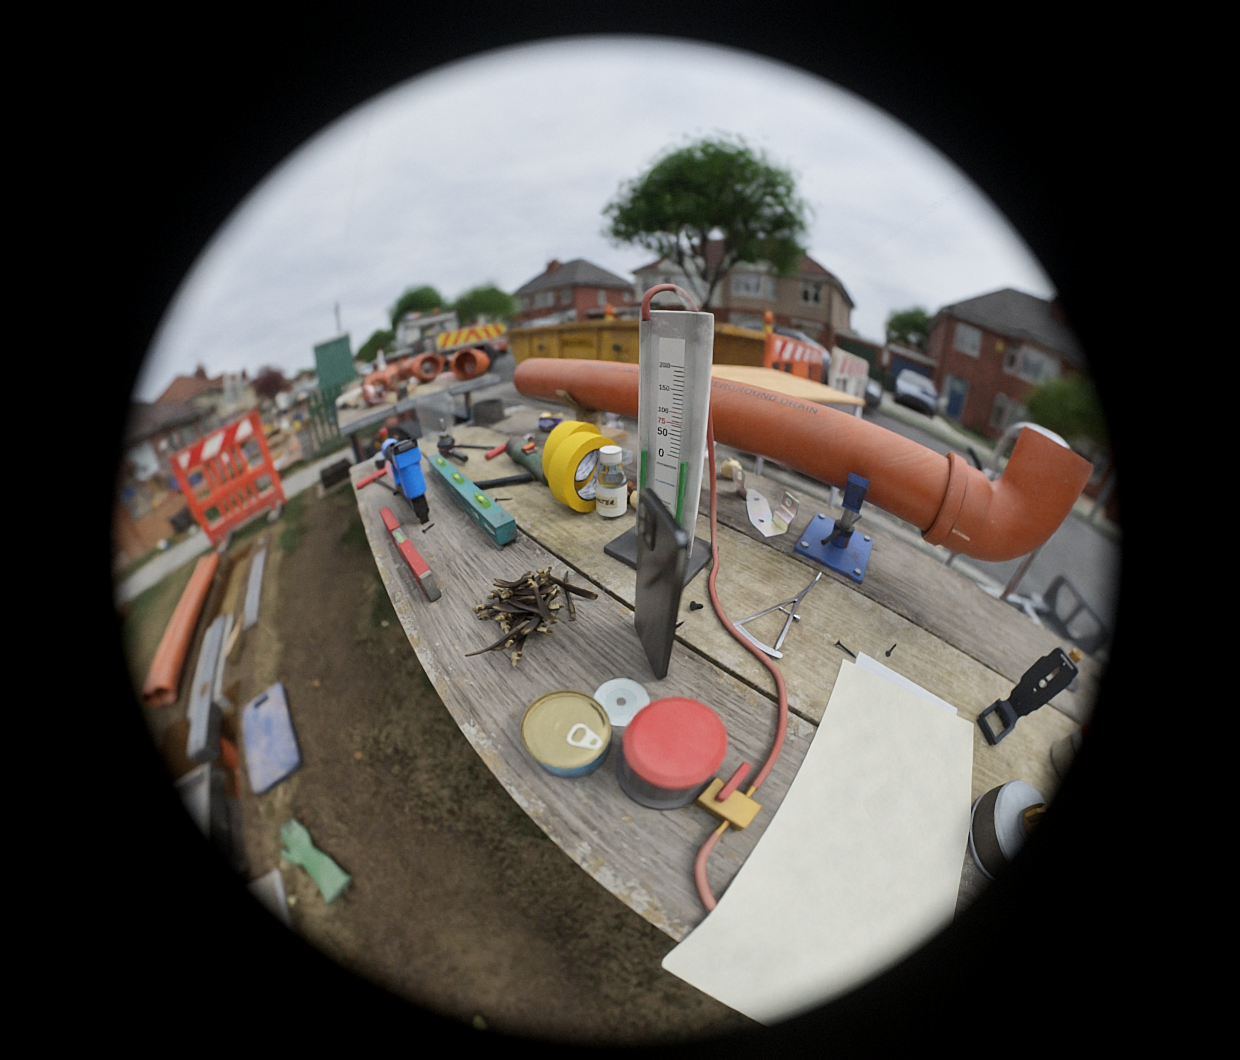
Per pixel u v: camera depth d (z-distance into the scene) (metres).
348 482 2.361
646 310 0.281
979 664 0.237
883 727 0.218
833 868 0.126
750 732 0.247
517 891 0.453
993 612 0.299
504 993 0.218
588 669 0.310
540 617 0.336
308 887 0.278
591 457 0.605
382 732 0.766
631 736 0.190
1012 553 0.202
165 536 1.671
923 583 0.378
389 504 0.586
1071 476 0.115
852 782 0.184
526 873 0.499
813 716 0.249
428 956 0.252
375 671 0.953
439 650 0.318
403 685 0.925
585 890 0.473
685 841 0.173
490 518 0.454
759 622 0.351
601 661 0.318
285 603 1.148
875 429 0.332
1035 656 0.207
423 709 0.862
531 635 0.342
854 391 2.323
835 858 0.133
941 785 0.146
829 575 0.411
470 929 0.341
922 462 0.284
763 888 0.127
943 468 0.266
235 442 1.392
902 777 0.170
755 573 0.418
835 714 0.244
